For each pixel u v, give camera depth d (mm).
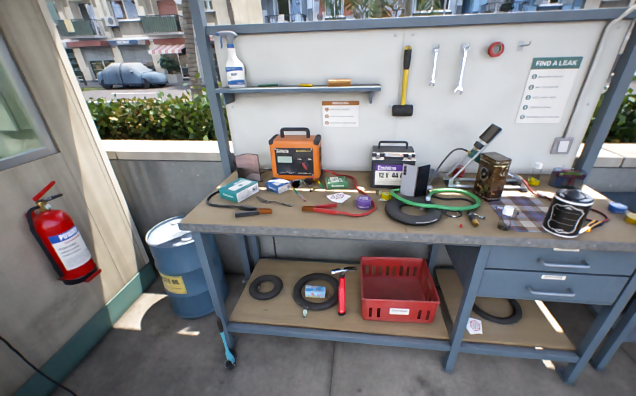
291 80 1474
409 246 1907
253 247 1993
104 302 1757
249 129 1626
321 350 1620
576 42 1258
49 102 1409
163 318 1849
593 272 1115
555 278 1149
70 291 1544
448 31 1295
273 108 1553
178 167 1833
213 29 1382
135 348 1661
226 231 1176
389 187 1433
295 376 1492
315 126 1572
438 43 1321
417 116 1483
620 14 1175
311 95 1497
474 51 1319
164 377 1505
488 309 1582
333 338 1486
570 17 1199
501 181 1237
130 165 1869
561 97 1362
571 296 1134
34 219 1286
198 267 1697
